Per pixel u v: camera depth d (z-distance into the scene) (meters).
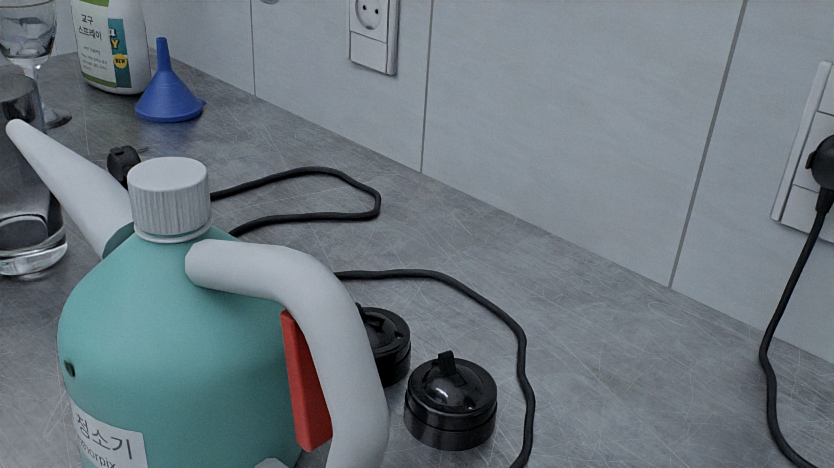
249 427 0.427
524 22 0.704
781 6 0.551
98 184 0.472
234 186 0.809
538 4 0.688
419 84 0.821
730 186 0.622
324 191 0.811
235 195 0.792
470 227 0.763
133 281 0.405
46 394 0.533
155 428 0.405
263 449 0.444
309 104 0.962
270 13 0.955
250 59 1.017
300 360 0.364
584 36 0.667
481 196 0.813
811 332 0.616
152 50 1.169
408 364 0.570
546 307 0.654
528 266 0.707
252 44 1.003
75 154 0.500
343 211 0.776
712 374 0.590
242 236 0.725
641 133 0.660
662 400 0.562
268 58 0.989
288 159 0.872
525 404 0.551
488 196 0.806
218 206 0.771
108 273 0.416
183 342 0.397
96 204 0.462
